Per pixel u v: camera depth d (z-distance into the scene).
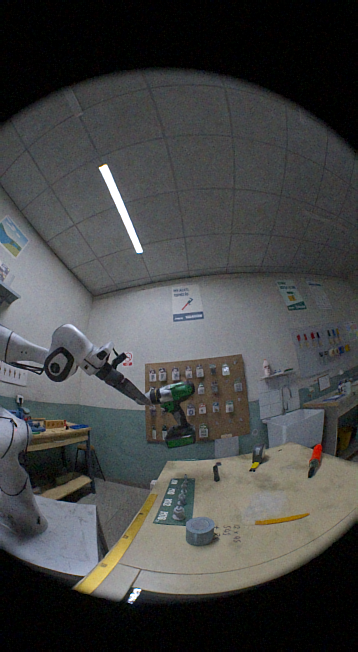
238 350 1.719
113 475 1.393
